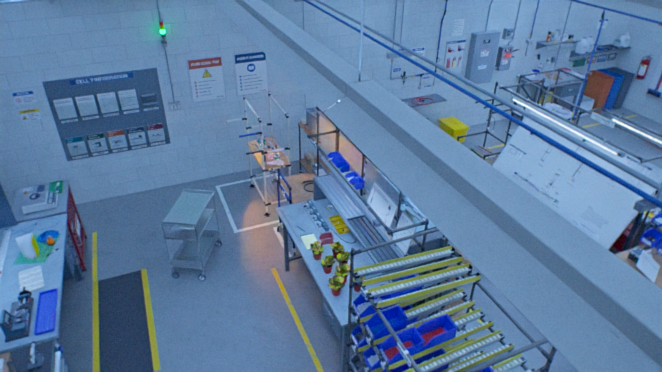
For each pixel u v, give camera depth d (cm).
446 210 124.9
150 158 703.6
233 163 762.4
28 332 383.5
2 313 378.9
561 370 461.7
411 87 825.0
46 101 610.2
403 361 324.3
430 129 147.5
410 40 777.6
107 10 586.4
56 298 413.9
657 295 88.6
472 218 119.6
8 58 570.1
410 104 810.5
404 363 326.9
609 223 489.5
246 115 673.5
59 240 485.2
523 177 583.5
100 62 612.6
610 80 940.0
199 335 495.7
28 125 615.8
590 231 503.0
